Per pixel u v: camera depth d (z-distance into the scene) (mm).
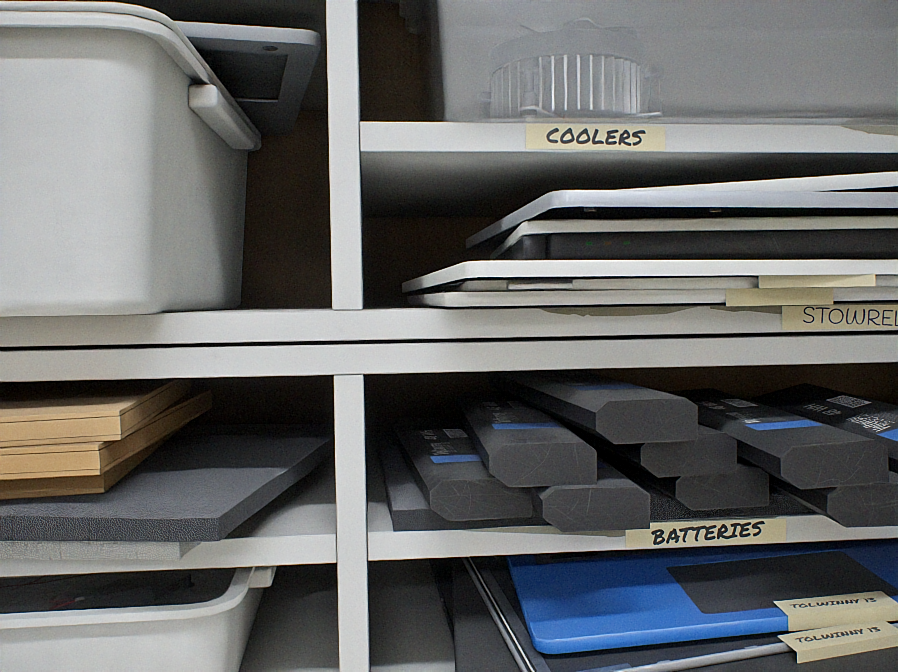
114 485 429
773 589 450
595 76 464
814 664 394
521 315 432
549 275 374
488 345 431
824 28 786
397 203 647
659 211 430
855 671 385
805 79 786
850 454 387
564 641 412
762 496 430
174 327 415
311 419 756
